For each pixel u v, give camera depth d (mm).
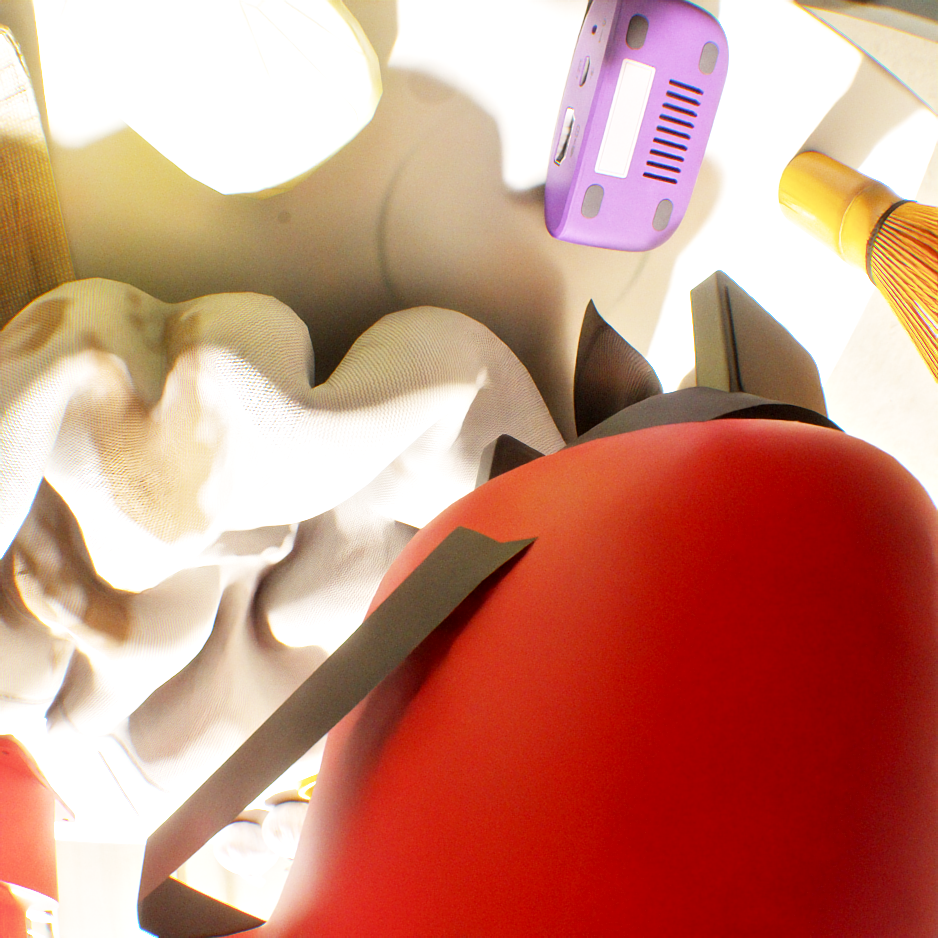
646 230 149
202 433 113
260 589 187
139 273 139
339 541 172
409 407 115
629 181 139
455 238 159
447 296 170
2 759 242
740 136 154
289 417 107
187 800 52
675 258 180
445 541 52
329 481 119
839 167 149
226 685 166
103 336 108
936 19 170
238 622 172
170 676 153
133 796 337
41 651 140
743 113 149
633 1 106
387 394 113
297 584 177
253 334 110
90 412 116
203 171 107
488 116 137
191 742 160
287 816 365
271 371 107
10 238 118
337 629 170
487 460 93
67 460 119
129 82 89
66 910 753
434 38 120
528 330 185
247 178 111
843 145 162
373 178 141
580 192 138
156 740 161
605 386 170
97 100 106
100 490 114
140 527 117
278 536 176
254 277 150
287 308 125
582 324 177
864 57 139
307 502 130
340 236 150
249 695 174
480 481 92
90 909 775
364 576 167
